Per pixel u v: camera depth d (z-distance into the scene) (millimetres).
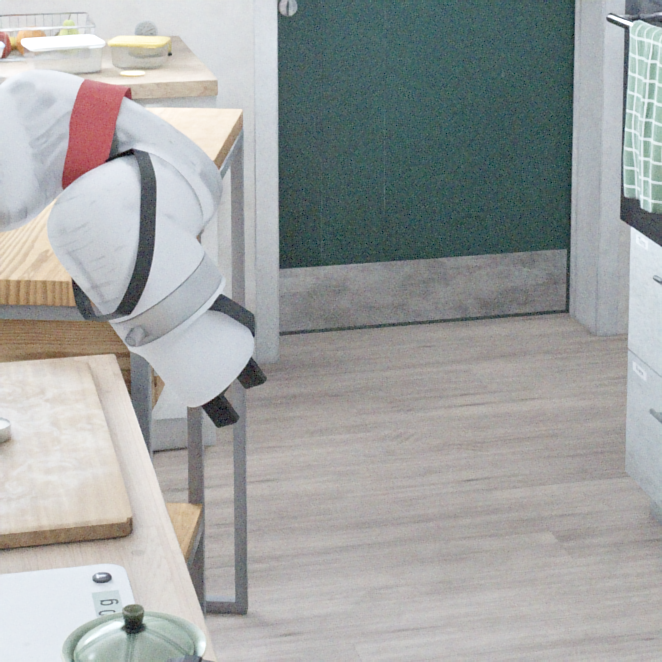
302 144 4881
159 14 4555
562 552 3656
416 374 4671
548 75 5012
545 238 5084
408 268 5003
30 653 1471
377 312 5002
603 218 4904
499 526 3776
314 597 3469
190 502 2787
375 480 4010
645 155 3394
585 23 4944
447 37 4929
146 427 2290
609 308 4949
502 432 4283
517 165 5032
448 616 3393
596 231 4921
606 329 4956
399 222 4978
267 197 4680
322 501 3902
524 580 3536
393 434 4272
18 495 1776
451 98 4958
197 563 2801
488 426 4320
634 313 3722
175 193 1149
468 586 3512
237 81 4627
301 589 3502
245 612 3400
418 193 4978
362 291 4982
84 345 2306
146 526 1747
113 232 1115
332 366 4731
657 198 3362
